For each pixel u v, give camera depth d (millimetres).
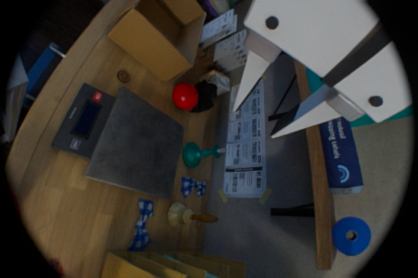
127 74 512
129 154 443
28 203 282
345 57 71
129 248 422
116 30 452
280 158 637
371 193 430
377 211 402
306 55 81
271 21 76
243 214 626
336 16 62
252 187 649
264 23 80
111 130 416
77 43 413
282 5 70
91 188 389
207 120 824
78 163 377
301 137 624
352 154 340
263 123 743
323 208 268
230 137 807
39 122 327
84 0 1291
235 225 624
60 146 339
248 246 565
